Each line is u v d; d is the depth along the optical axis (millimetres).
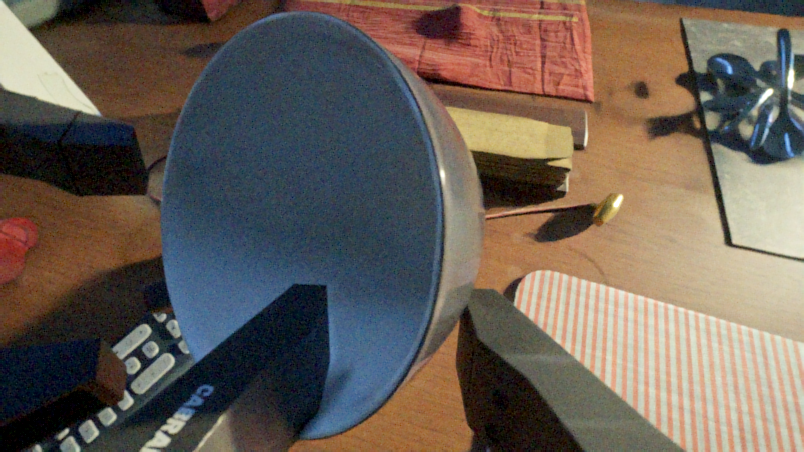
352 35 76
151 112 396
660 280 270
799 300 258
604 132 353
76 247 305
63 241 309
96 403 94
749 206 300
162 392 65
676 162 330
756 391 226
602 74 402
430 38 447
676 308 256
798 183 311
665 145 342
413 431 224
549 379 69
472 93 383
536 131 306
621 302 260
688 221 297
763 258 277
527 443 71
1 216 326
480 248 85
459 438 221
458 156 74
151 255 298
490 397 80
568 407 63
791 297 260
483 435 84
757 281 267
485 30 449
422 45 440
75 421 91
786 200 302
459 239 69
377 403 72
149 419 60
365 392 91
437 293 65
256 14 499
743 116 340
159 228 312
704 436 214
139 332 237
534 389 68
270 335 79
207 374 69
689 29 439
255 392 69
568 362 73
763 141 330
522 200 314
